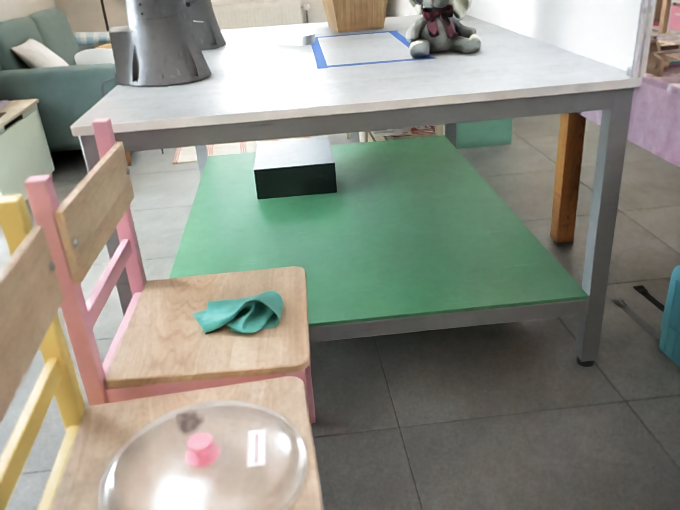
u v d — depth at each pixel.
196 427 0.996
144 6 1.744
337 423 1.713
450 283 1.870
